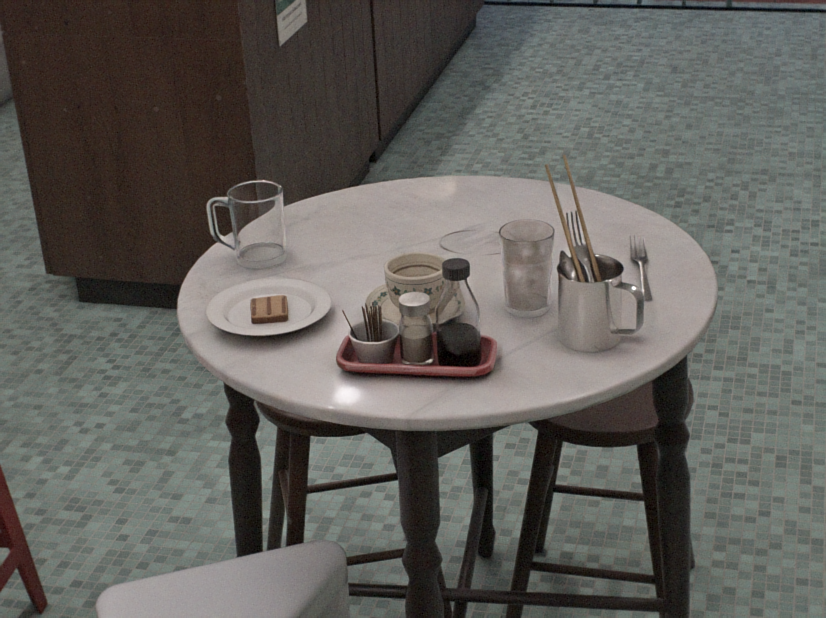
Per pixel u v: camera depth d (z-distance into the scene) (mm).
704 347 3395
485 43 5548
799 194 4154
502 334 1918
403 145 4634
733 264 3774
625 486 2910
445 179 2399
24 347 3543
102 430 3186
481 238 2188
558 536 2773
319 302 1980
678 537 2206
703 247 3872
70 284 3843
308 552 2044
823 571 2645
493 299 2009
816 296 3596
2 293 3813
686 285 2020
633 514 2825
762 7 5808
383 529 2818
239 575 2004
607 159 4453
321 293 2004
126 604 1959
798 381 3240
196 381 3359
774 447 3011
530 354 1868
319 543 2062
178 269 3606
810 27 5546
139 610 1947
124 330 3598
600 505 2857
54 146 3527
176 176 3484
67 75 3428
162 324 3618
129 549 2797
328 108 3919
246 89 3333
